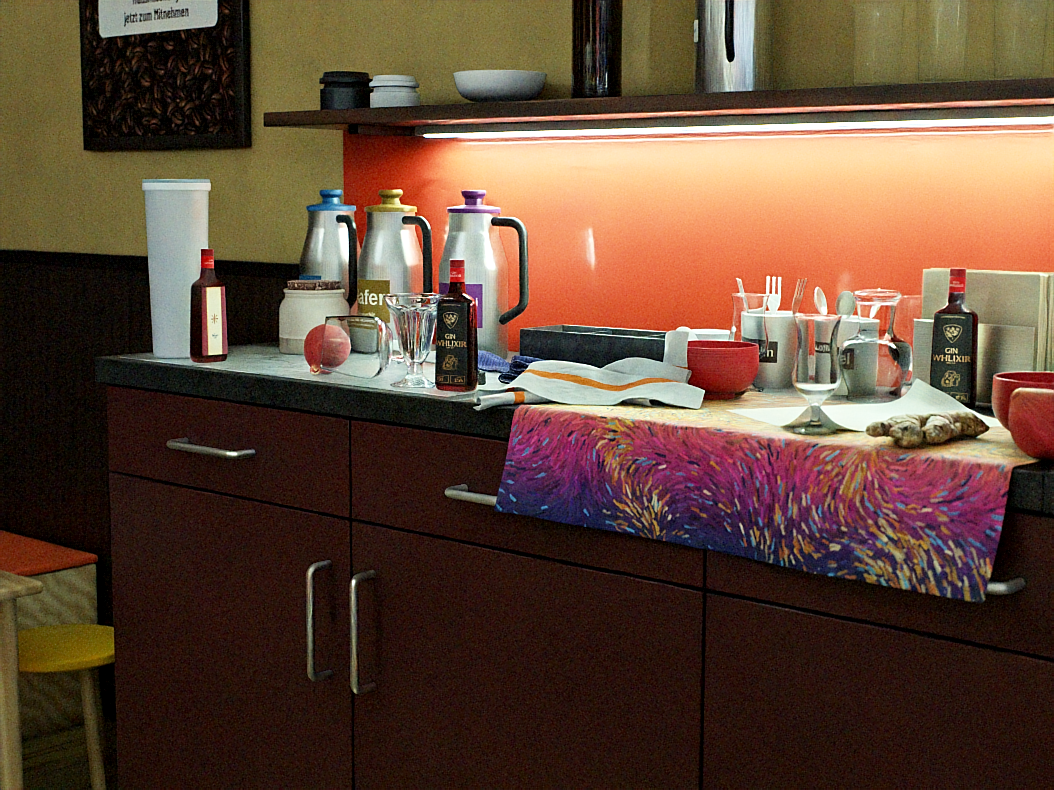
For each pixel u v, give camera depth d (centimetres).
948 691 167.2
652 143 252.0
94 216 354.9
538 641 204.6
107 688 367.3
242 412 239.7
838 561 170.9
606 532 195.6
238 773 248.4
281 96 310.3
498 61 273.0
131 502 260.6
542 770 206.1
